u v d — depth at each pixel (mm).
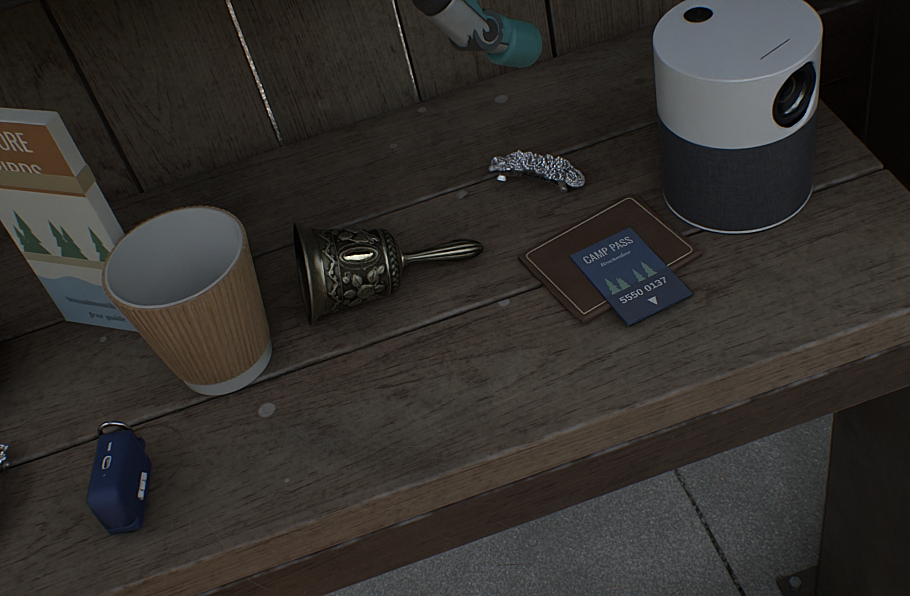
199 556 714
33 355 876
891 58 885
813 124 784
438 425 752
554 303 811
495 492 754
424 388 778
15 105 911
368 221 914
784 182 794
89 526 747
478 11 602
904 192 824
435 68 1002
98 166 971
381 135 993
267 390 804
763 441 1777
